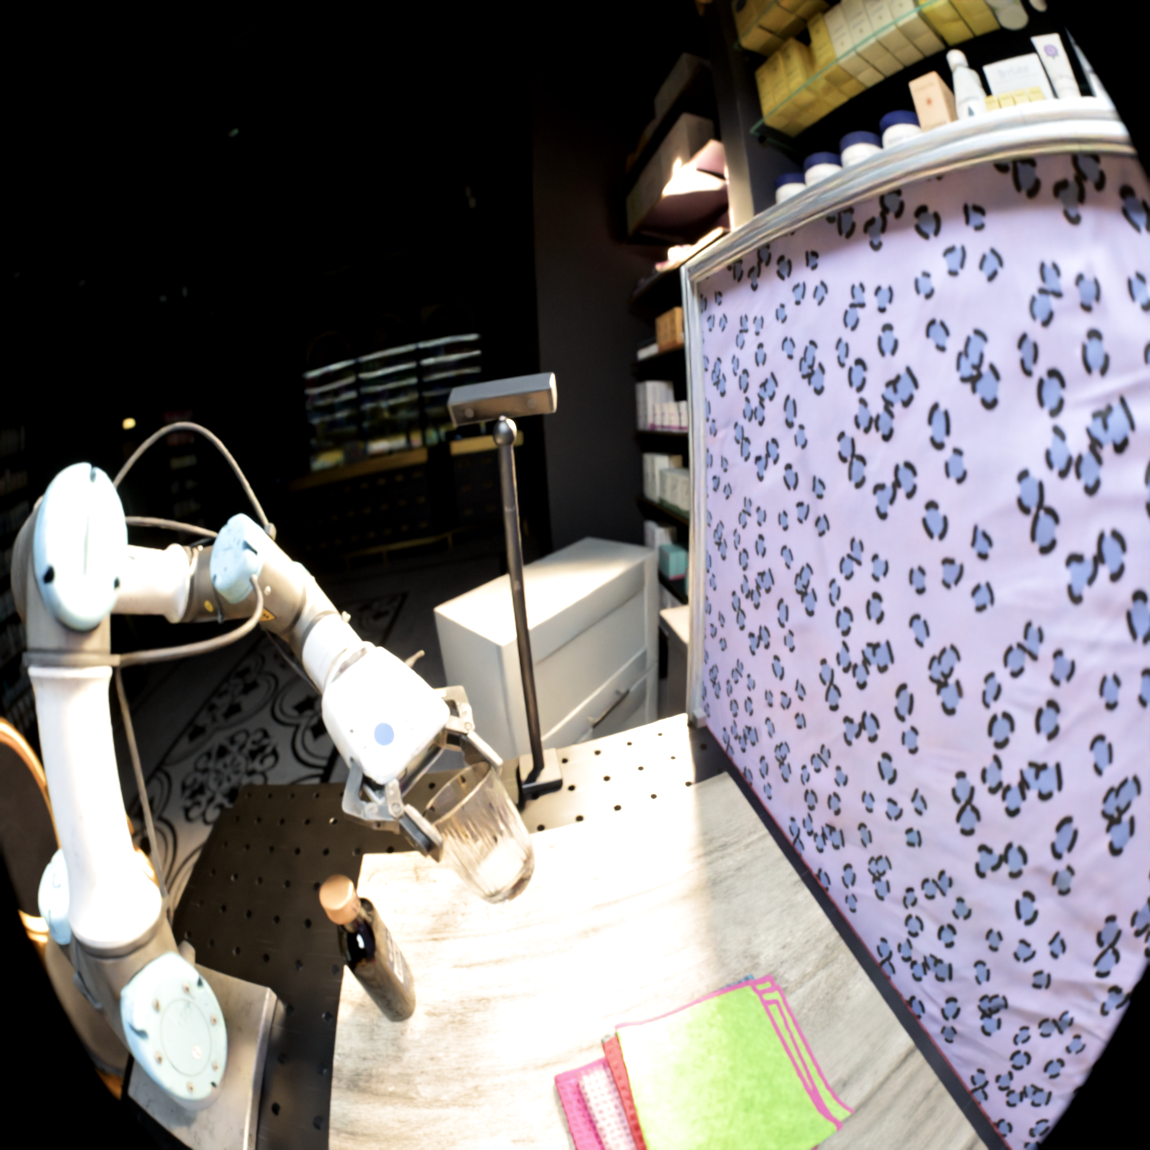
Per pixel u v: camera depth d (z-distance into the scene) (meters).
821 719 0.351
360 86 2.423
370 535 4.488
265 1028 0.174
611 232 1.675
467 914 0.358
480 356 6.223
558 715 1.170
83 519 0.079
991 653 0.167
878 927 0.248
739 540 0.480
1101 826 0.059
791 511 0.377
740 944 0.308
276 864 0.362
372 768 0.283
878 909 0.252
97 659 0.091
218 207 2.794
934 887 0.194
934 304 0.176
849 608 0.308
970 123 0.085
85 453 1.224
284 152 2.741
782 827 0.418
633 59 1.425
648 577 1.487
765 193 0.715
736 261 0.390
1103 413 0.069
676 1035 0.219
